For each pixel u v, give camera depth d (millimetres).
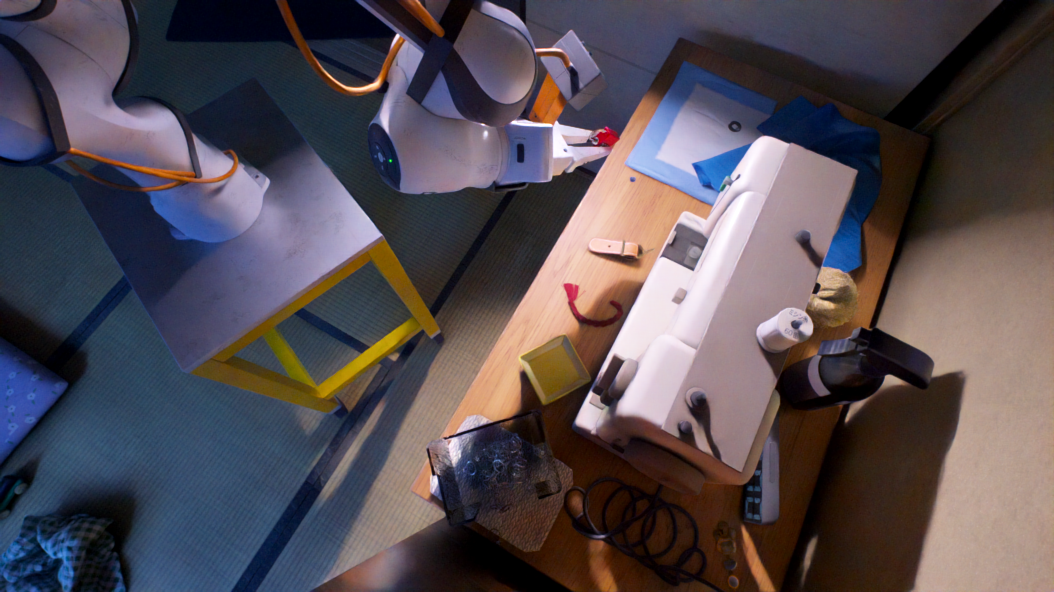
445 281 1586
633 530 688
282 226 871
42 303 1552
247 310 818
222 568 1305
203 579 1296
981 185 722
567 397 750
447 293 1572
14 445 1376
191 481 1377
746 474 443
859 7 874
